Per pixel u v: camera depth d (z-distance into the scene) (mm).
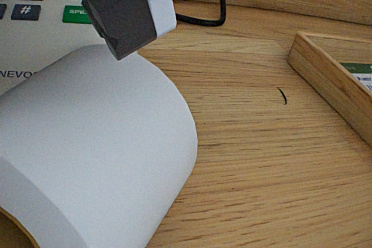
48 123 89
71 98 99
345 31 448
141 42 77
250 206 174
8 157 77
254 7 435
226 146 208
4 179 80
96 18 71
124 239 92
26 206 82
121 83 112
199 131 215
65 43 199
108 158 93
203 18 368
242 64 299
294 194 187
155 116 114
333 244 163
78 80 107
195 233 155
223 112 236
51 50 193
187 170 131
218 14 388
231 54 310
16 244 108
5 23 199
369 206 189
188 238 152
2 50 185
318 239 164
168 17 76
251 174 193
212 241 153
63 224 79
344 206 186
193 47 306
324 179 201
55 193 78
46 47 194
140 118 108
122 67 118
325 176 203
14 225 111
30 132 85
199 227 158
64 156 85
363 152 231
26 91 99
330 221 175
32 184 76
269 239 160
